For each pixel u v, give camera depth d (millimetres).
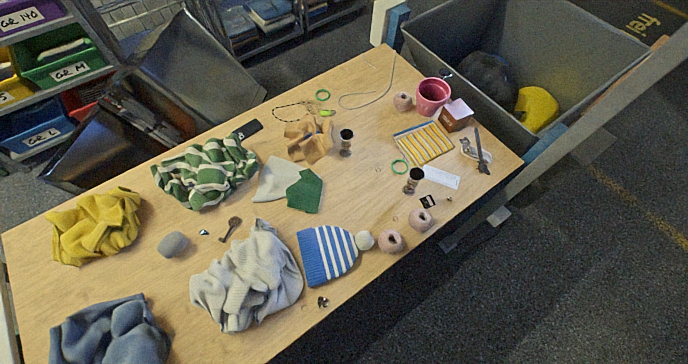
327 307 985
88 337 877
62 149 1616
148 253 1066
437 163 1249
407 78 1481
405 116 1367
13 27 1637
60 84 1965
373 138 1308
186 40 1747
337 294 1004
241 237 1095
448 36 1853
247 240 993
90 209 1082
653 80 690
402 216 1137
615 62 1574
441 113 1316
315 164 1244
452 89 1638
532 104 1829
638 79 711
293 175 1197
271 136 1311
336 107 1390
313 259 1028
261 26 2631
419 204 1160
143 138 1935
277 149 1278
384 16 1516
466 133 1323
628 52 1510
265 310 925
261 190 1180
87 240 1003
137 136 1907
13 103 1887
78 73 1978
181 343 934
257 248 982
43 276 1027
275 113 1372
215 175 1113
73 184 1626
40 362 908
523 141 1370
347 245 1056
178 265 1047
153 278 1026
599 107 809
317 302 982
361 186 1196
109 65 2051
